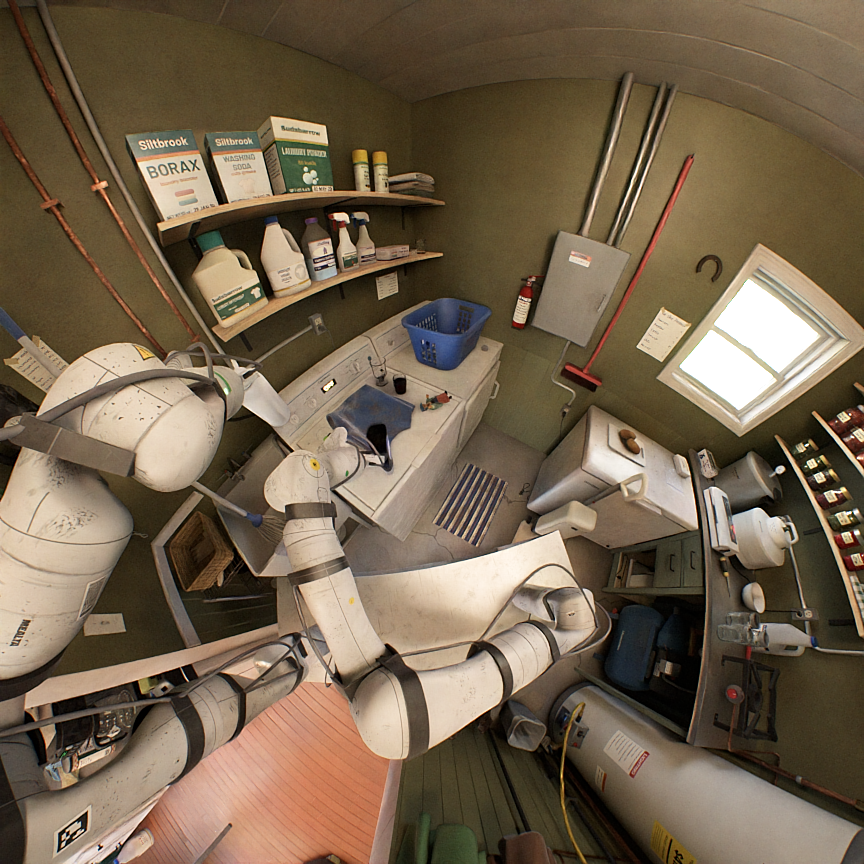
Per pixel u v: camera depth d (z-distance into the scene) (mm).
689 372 692
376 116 353
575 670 737
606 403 1150
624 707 361
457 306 1219
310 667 362
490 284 1075
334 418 806
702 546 533
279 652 221
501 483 1689
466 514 1535
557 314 912
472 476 1729
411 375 1097
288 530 195
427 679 125
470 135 447
